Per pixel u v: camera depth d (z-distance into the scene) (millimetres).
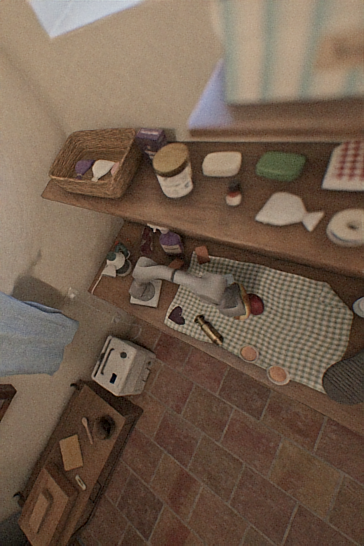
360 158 466
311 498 1302
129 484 1720
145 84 633
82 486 1449
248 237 545
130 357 1570
